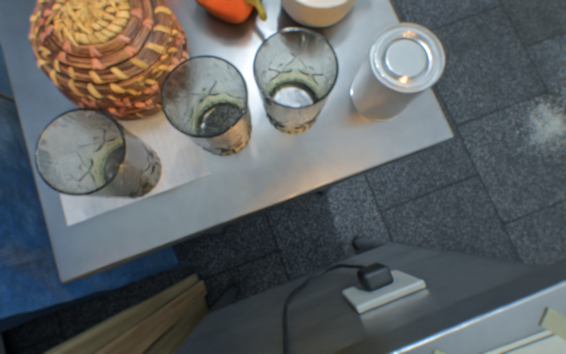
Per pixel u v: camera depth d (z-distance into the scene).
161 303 0.723
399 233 1.075
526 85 1.160
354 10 0.390
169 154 0.360
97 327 0.489
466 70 1.170
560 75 1.166
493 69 1.170
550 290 0.232
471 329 0.227
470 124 1.136
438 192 1.097
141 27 0.289
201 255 1.064
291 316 0.415
